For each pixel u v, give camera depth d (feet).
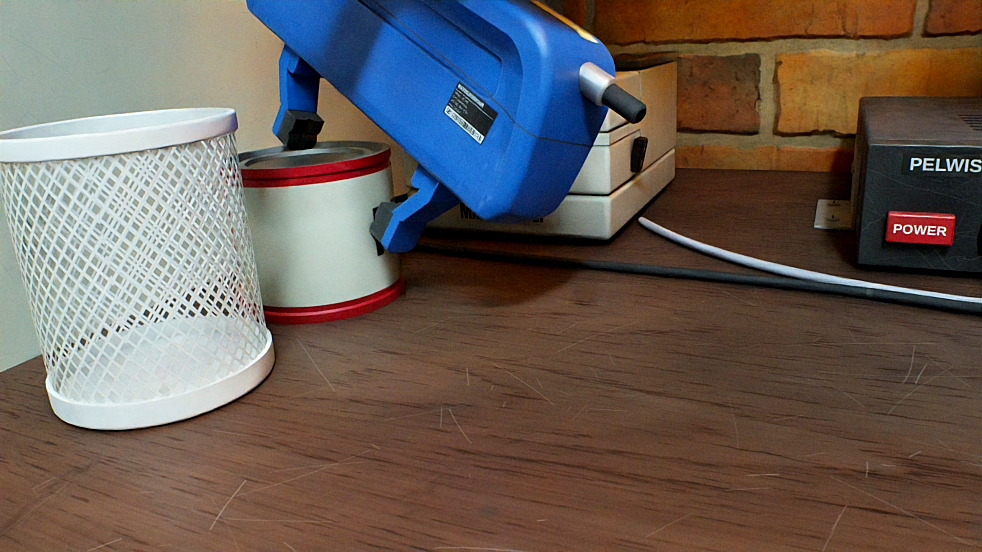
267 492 0.677
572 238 1.437
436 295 1.169
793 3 1.843
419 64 0.956
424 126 0.957
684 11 1.960
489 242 1.445
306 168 1.014
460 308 1.107
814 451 0.685
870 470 0.649
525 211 0.917
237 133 1.532
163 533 0.625
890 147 1.076
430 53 0.954
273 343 1.019
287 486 0.685
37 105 1.133
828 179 1.816
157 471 0.720
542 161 0.878
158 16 1.325
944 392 0.772
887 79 1.806
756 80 1.938
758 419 0.748
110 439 0.786
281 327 1.076
